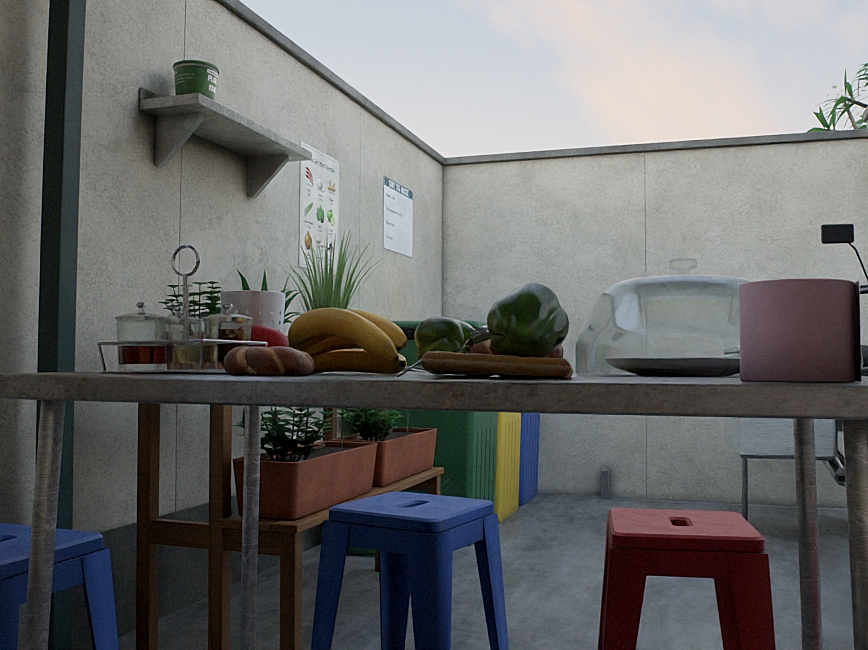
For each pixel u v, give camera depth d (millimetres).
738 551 1463
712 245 4566
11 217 1914
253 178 2911
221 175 2761
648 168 4691
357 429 2654
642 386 762
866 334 4304
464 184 5029
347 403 853
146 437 2064
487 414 3628
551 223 4853
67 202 1910
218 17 2744
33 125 1978
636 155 4715
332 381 859
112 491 2238
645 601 2621
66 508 1897
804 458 1237
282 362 978
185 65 2390
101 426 2200
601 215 4764
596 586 2800
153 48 2417
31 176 1972
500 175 4961
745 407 733
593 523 3900
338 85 3602
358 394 849
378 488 2477
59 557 1359
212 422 2006
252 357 979
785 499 4396
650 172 4687
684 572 1477
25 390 985
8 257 1905
